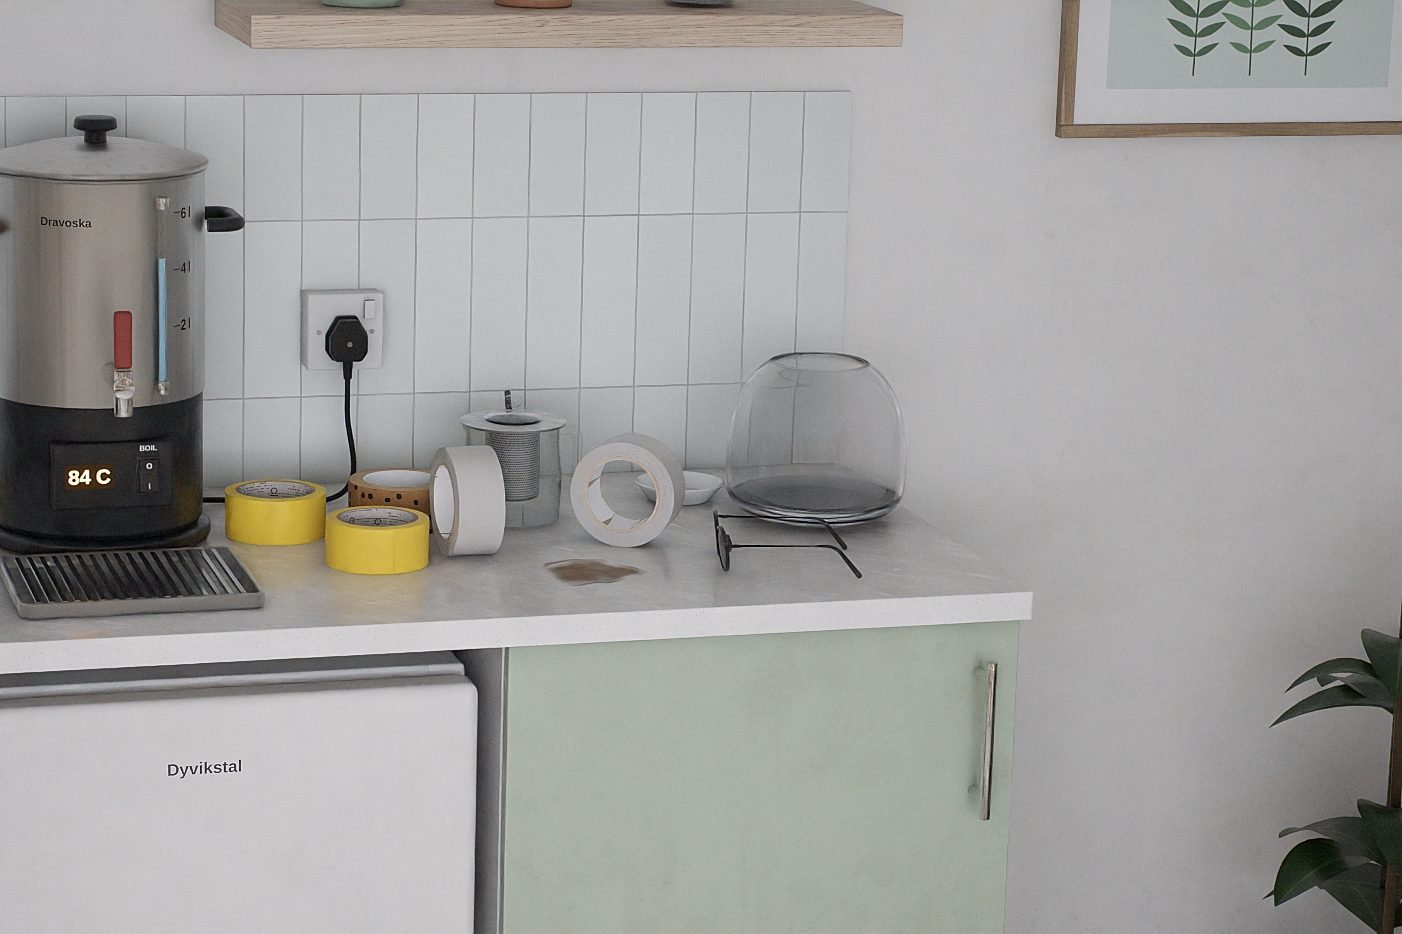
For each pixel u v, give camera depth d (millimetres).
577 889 3675
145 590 3612
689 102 4142
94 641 3449
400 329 4100
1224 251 4392
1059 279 4335
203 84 3982
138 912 3546
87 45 3935
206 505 3989
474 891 3767
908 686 3734
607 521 3874
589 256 4147
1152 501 4437
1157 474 4431
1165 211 4357
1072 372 4367
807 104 4185
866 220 4246
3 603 3563
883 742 3740
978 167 4273
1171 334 4395
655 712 3657
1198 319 4401
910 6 4204
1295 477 4488
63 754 3489
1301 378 4460
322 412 4095
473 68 4067
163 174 3671
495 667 3645
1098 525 4422
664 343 4197
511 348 4144
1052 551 4412
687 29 3900
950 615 3708
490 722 3673
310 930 3603
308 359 4039
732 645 3666
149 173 3661
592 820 3663
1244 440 4456
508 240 4115
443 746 3602
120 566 3657
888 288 4273
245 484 3882
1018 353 4341
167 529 3764
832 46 3953
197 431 3793
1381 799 4626
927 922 3801
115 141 3754
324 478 4112
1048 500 4395
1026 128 4280
